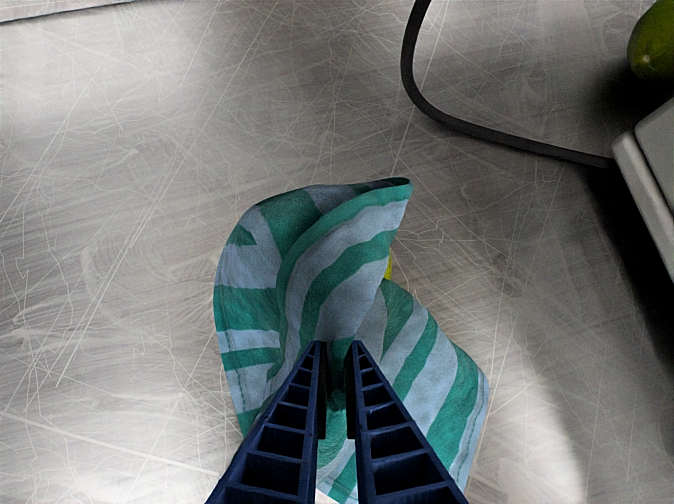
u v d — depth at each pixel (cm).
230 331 21.9
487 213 25.4
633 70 27.4
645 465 22.7
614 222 26.1
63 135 24.0
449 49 27.9
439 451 21.1
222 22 26.8
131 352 21.6
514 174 26.2
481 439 22.3
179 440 20.9
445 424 21.0
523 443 22.4
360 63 27.0
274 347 20.9
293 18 27.3
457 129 26.1
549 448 22.5
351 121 26.0
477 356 23.3
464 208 25.3
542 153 26.4
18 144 23.6
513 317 24.0
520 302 24.3
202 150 24.6
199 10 26.8
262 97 25.8
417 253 24.4
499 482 21.8
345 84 26.5
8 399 20.6
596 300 24.7
